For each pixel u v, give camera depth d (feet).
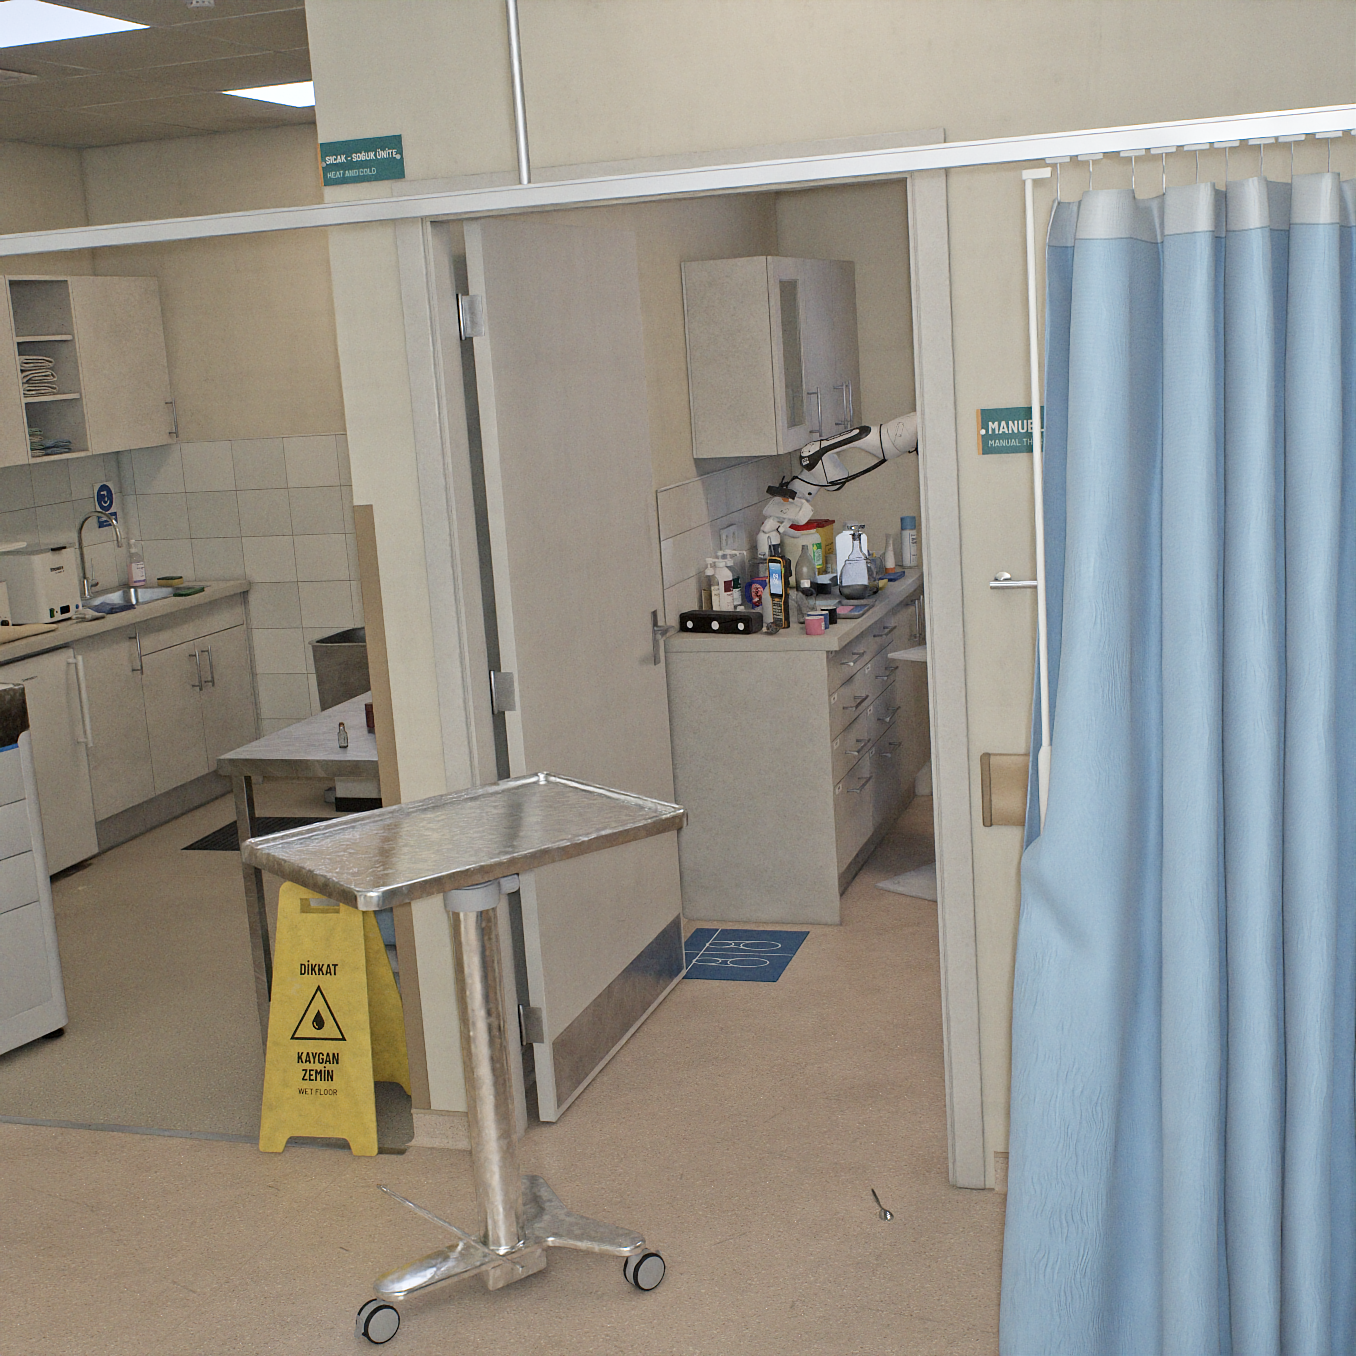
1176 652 7.288
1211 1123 7.546
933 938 18.217
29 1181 14.122
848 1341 11.139
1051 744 7.943
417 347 13.012
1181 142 7.064
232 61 19.211
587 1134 14.280
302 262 25.134
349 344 13.214
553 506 14.523
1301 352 6.925
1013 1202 8.040
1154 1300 8.262
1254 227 6.833
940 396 11.952
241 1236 13.002
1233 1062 7.580
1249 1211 7.620
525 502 13.994
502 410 13.596
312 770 15.139
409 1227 12.965
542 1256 12.006
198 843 23.703
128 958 19.295
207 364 25.887
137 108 22.207
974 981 12.655
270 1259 12.641
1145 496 7.619
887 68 11.694
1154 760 7.841
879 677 20.428
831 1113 14.358
